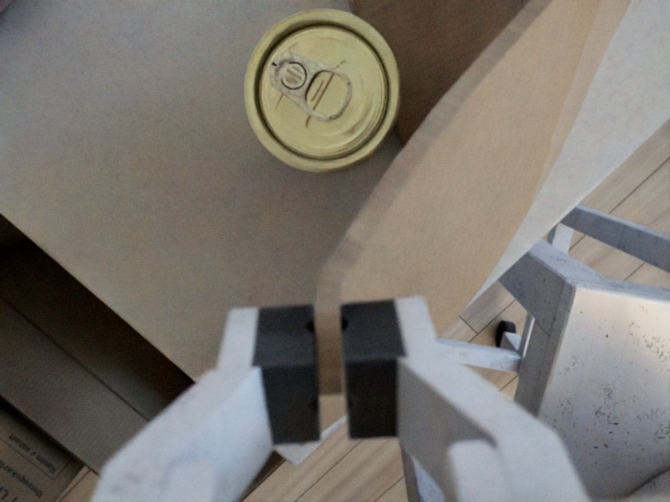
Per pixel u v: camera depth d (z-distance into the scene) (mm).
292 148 223
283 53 213
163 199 318
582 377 334
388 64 212
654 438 341
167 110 307
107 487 65
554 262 384
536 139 191
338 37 213
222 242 322
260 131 218
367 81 216
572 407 338
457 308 263
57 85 306
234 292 329
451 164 130
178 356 338
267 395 86
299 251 322
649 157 1231
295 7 294
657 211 1255
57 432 871
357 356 84
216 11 296
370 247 106
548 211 313
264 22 296
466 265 222
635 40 293
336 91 217
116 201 319
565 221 1017
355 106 219
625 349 329
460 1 287
